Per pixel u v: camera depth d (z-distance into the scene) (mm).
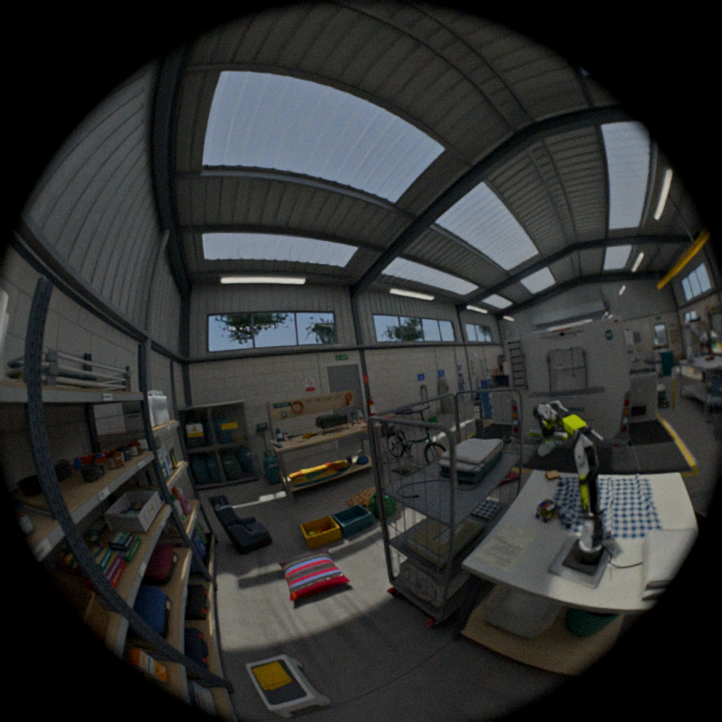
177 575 557
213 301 3893
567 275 6221
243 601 812
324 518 1956
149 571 415
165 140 600
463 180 2347
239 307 4212
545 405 616
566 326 2309
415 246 4485
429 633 556
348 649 500
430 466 1215
